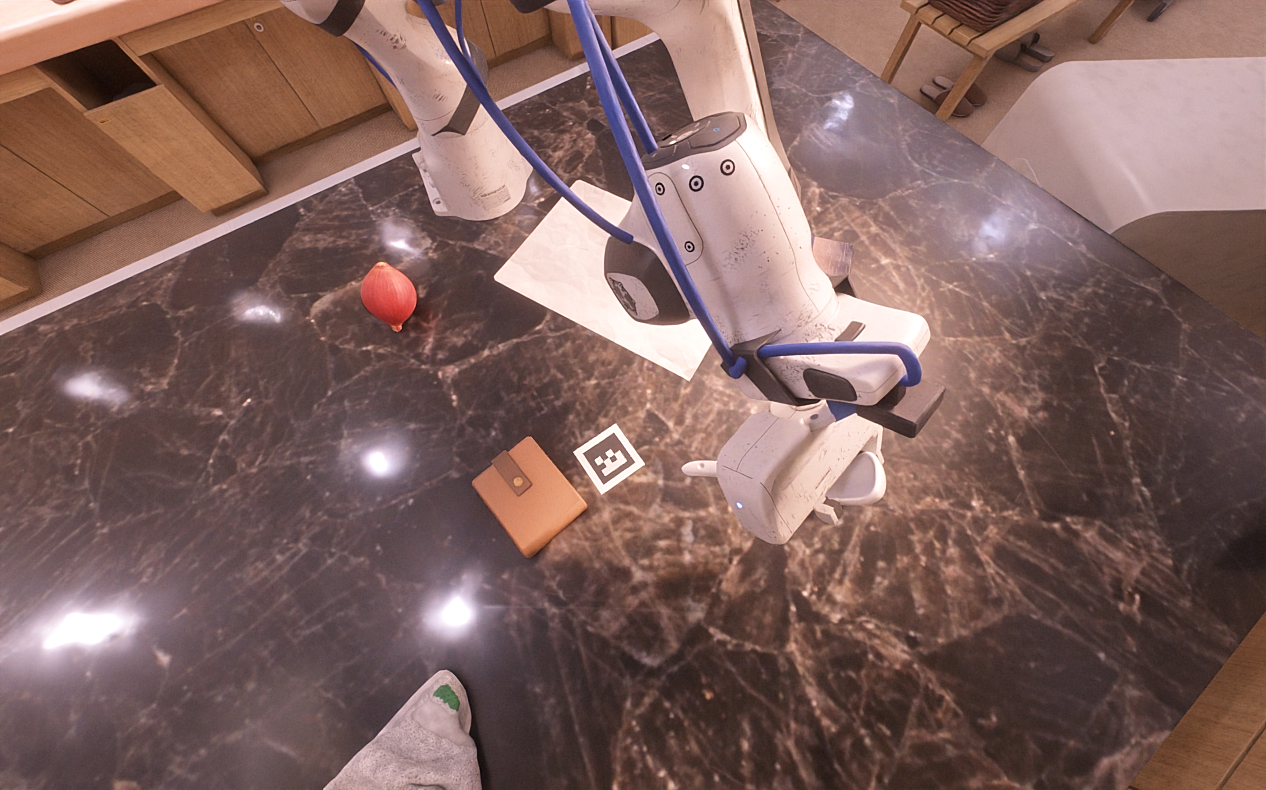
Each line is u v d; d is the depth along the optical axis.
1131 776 0.435
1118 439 0.570
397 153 0.800
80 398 0.612
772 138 0.333
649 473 0.561
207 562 0.525
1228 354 0.616
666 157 0.242
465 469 0.566
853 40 2.277
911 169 0.764
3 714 0.468
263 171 1.958
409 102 0.571
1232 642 0.479
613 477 0.559
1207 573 0.506
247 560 0.526
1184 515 0.532
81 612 0.506
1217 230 0.719
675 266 0.215
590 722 0.459
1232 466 0.554
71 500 0.557
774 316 0.269
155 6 1.315
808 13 2.376
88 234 1.810
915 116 0.816
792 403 0.283
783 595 0.503
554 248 0.704
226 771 0.446
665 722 0.458
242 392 0.613
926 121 0.811
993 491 0.546
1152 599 0.497
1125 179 0.716
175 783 0.443
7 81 1.283
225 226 0.737
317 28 1.714
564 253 0.700
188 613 0.504
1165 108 0.769
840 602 0.500
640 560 0.520
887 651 0.480
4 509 0.553
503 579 0.514
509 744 0.452
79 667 0.484
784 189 0.248
